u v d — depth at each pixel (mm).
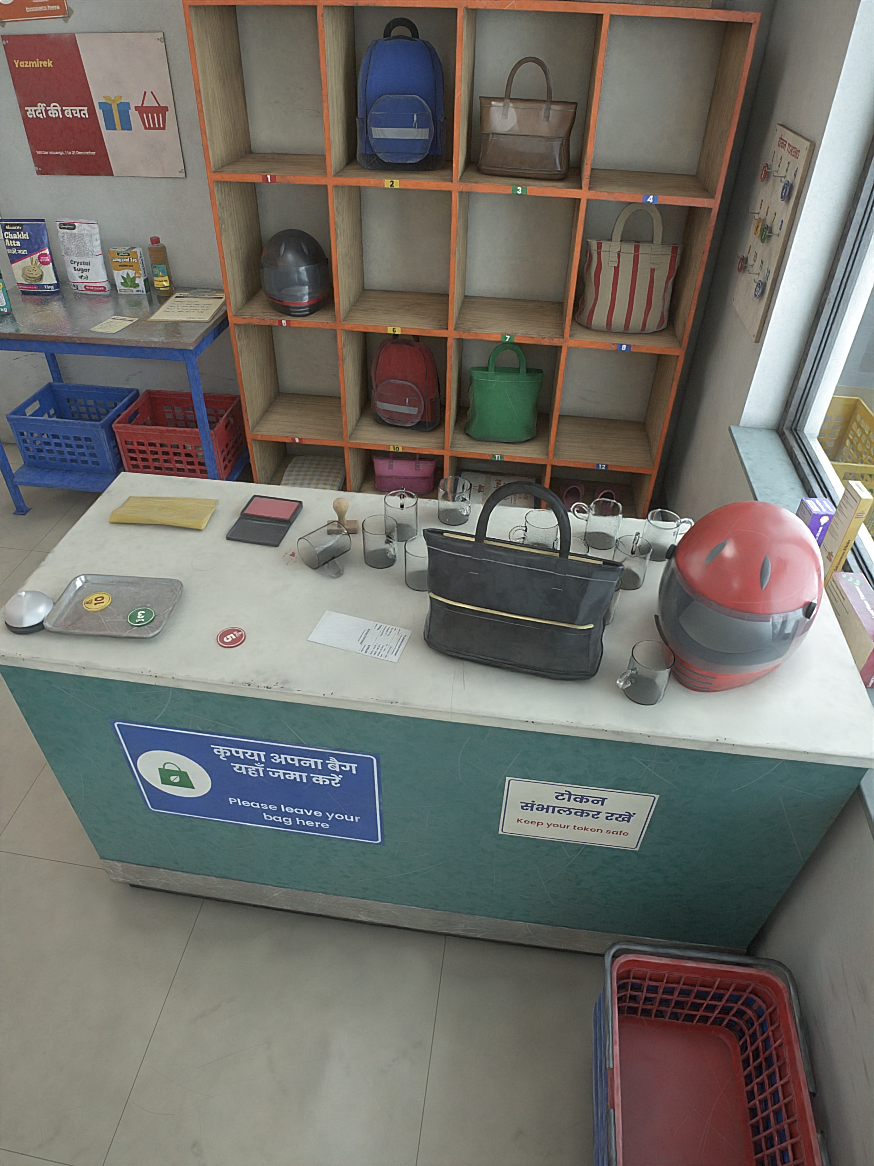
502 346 2620
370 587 1327
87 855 1835
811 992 1278
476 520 1498
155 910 1731
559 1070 1486
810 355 1901
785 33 1939
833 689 1155
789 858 1290
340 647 1206
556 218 2516
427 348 2671
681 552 1138
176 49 2334
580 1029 1549
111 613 1251
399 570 1366
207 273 2810
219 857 1567
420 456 3200
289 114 2414
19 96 2471
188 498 1529
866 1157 1027
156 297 2746
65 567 1352
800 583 1052
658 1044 1360
